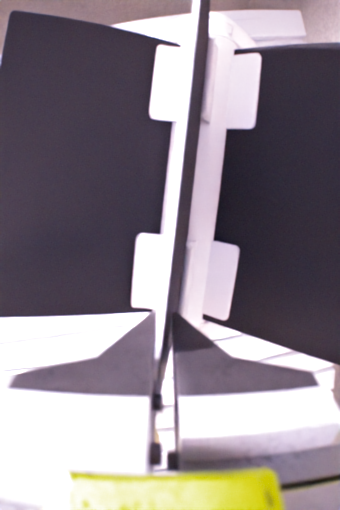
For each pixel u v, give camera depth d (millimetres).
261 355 389
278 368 79
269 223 173
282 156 163
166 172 190
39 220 167
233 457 62
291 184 162
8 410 61
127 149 177
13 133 149
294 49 148
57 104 154
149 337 102
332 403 63
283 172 164
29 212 163
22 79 143
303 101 151
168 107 176
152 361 85
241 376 76
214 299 198
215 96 170
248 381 74
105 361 85
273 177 168
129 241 192
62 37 144
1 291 166
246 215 181
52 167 162
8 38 133
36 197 163
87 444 55
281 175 165
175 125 181
